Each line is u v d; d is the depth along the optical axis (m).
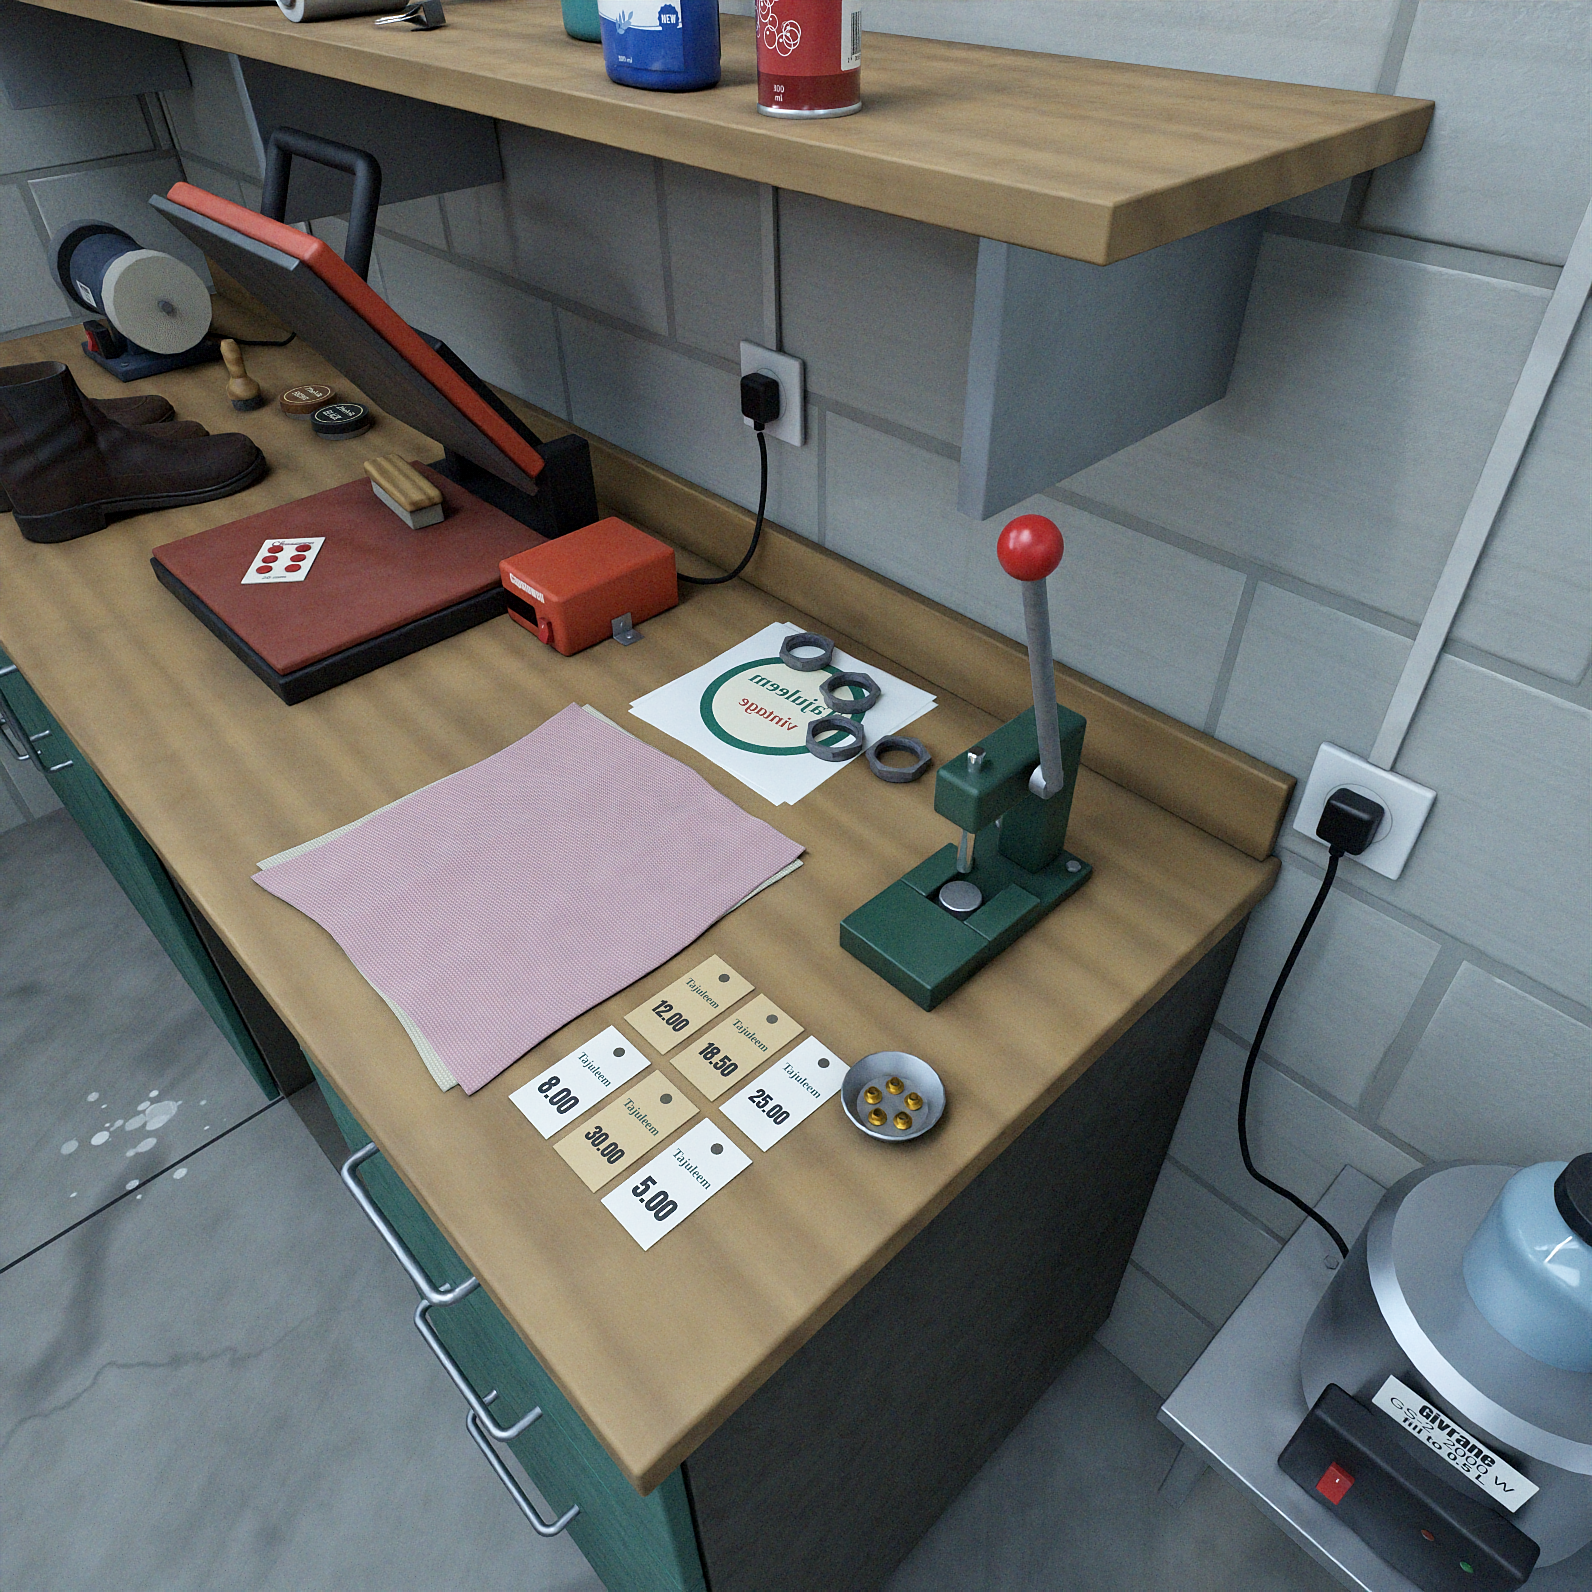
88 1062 1.882
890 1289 0.762
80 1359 1.515
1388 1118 0.970
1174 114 0.596
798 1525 0.880
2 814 2.293
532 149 1.230
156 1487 1.396
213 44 0.994
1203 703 0.914
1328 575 0.787
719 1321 0.643
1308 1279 0.942
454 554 1.241
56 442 1.313
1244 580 0.838
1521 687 0.726
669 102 0.641
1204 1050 1.100
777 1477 0.784
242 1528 1.361
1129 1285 1.389
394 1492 1.388
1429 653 0.751
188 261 2.067
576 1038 0.794
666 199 1.108
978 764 0.769
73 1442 1.437
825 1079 0.764
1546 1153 0.871
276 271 0.977
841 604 1.162
